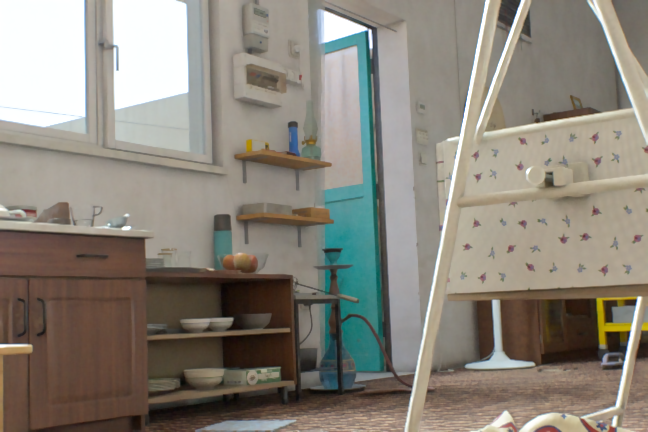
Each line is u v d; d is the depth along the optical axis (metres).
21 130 3.283
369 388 4.195
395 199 5.368
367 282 5.405
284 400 3.611
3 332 2.503
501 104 6.348
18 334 2.537
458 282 1.527
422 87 5.483
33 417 2.553
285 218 4.064
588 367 5.054
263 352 3.727
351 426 2.784
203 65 4.035
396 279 5.331
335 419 2.990
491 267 1.492
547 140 1.449
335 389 4.000
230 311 3.845
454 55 5.852
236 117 4.107
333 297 3.911
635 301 7.058
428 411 3.123
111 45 3.602
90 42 3.575
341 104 5.635
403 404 3.396
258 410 3.382
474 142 1.502
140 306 2.904
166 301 3.626
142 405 2.873
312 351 3.865
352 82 5.584
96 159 3.446
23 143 3.158
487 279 1.496
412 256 5.277
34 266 2.601
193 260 3.807
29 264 2.589
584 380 4.176
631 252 1.360
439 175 1.571
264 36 4.230
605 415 2.206
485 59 1.441
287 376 3.647
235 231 4.032
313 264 4.462
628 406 3.038
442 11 5.777
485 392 3.761
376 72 5.502
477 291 1.506
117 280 2.839
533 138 1.463
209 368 3.464
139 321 2.895
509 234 1.475
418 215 5.307
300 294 3.862
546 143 1.449
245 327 3.582
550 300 5.836
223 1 4.109
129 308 2.870
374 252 5.381
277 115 4.344
